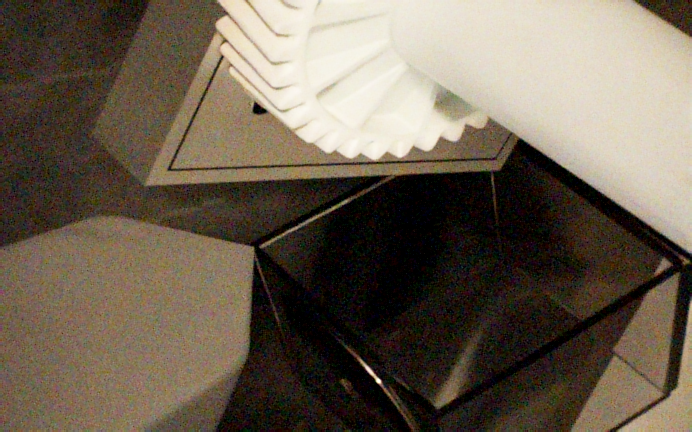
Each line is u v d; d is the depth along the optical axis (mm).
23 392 78
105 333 89
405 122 274
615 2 226
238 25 243
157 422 79
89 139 300
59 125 292
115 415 78
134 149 266
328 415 450
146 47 261
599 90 215
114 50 286
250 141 273
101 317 91
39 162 296
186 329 93
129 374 84
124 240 107
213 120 263
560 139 222
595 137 216
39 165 297
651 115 210
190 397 83
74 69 284
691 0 401
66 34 276
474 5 231
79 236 105
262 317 388
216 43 249
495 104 232
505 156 331
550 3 225
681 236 211
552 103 221
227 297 101
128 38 286
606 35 219
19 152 291
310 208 365
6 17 264
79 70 285
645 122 210
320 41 245
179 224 338
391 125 272
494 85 229
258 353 400
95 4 275
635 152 211
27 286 93
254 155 277
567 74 219
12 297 90
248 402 416
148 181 264
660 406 669
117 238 107
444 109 279
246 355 92
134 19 283
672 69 212
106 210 320
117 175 313
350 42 247
